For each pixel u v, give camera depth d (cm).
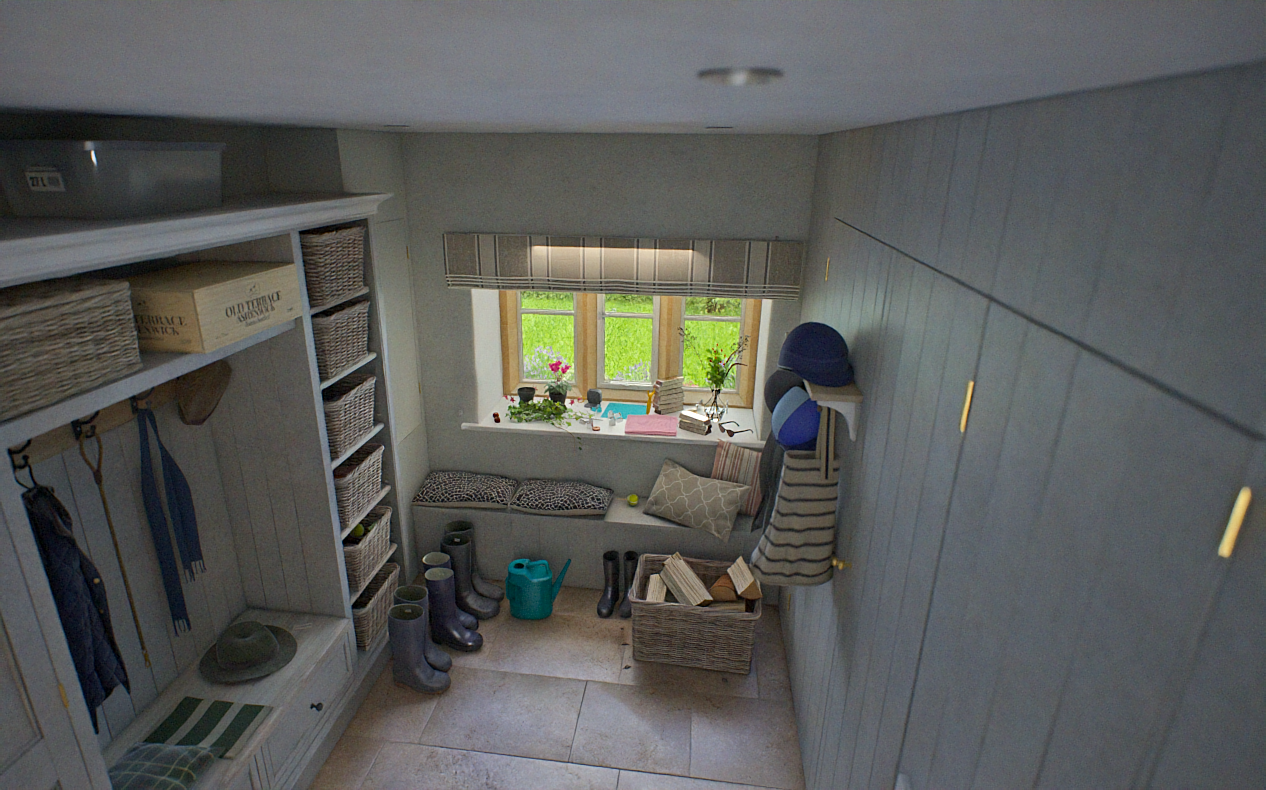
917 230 161.2
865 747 181.8
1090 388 86.9
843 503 223.6
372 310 299.2
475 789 259.9
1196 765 65.8
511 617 356.0
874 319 196.6
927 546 143.0
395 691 306.6
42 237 138.8
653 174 329.5
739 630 310.0
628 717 293.7
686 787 261.5
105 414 213.6
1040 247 101.8
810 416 237.8
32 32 53.5
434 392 383.8
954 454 130.9
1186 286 70.7
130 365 180.4
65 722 157.5
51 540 188.8
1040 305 100.9
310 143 284.5
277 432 260.1
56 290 161.7
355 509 303.2
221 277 207.3
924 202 157.2
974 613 118.0
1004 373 111.5
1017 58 62.8
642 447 377.8
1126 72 72.5
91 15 46.4
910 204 167.9
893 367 174.9
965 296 129.7
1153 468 74.2
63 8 44.1
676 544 363.1
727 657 317.4
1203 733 65.1
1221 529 64.4
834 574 231.4
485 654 329.6
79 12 45.4
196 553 249.0
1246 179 63.6
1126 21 45.2
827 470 219.7
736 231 333.1
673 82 87.1
